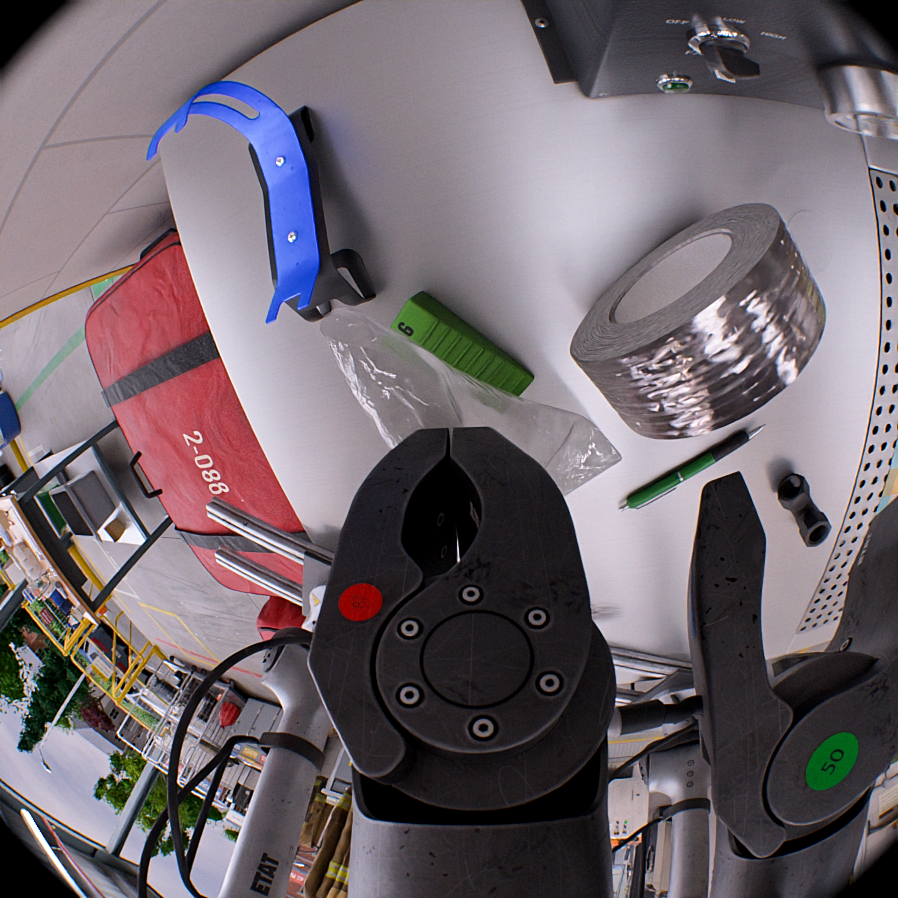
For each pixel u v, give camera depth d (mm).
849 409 237
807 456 268
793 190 175
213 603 2552
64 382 1791
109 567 3029
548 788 63
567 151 209
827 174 157
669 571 359
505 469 129
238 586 802
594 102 186
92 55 83
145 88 169
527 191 228
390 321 293
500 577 94
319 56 191
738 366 130
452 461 140
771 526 310
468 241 253
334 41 183
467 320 282
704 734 98
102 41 77
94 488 1698
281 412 356
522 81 188
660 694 433
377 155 231
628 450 306
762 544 95
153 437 601
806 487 261
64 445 2155
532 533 104
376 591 92
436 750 67
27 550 1287
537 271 255
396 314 290
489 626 84
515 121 205
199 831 152
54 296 506
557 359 283
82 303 1445
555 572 94
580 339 212
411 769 68
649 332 149
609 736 98
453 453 141
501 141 214
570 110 193
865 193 148
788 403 253
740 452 284
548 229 239
